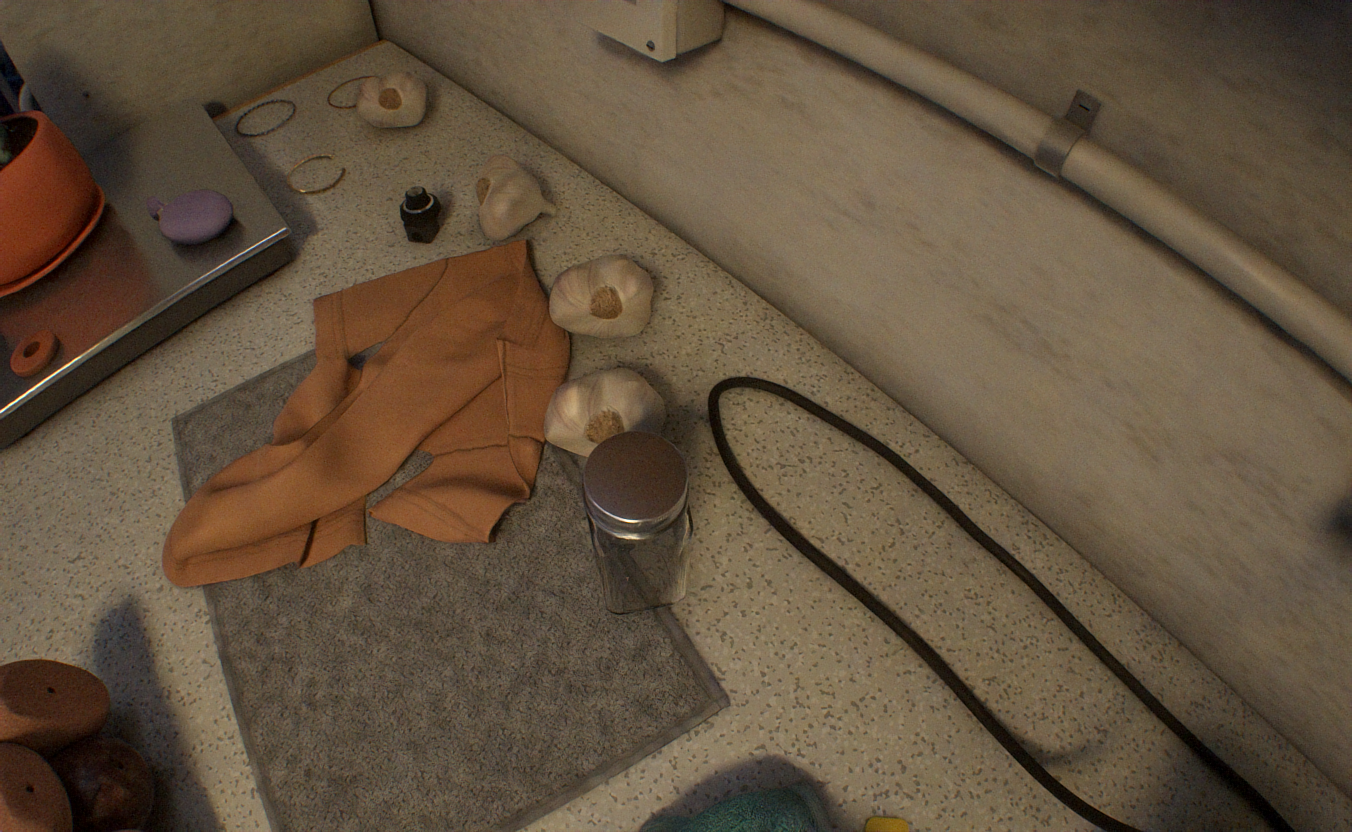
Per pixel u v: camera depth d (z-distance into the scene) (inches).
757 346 18.82
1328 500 9.44
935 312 15.25
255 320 19.44
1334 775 11.53
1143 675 13.42
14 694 9.49
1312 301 7.80
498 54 23.59
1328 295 8.04
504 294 19.26
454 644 13.92
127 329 17.15
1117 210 9.64
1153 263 10.30
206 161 21.64
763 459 16.79
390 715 13.00
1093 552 14.96
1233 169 8.37
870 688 13.59
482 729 12.93
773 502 16.12
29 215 16.57
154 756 12.22
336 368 16.59
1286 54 6.90
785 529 15.43
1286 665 11.59
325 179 23.47
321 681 13.32
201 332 19.20
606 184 23.37
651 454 11.57
